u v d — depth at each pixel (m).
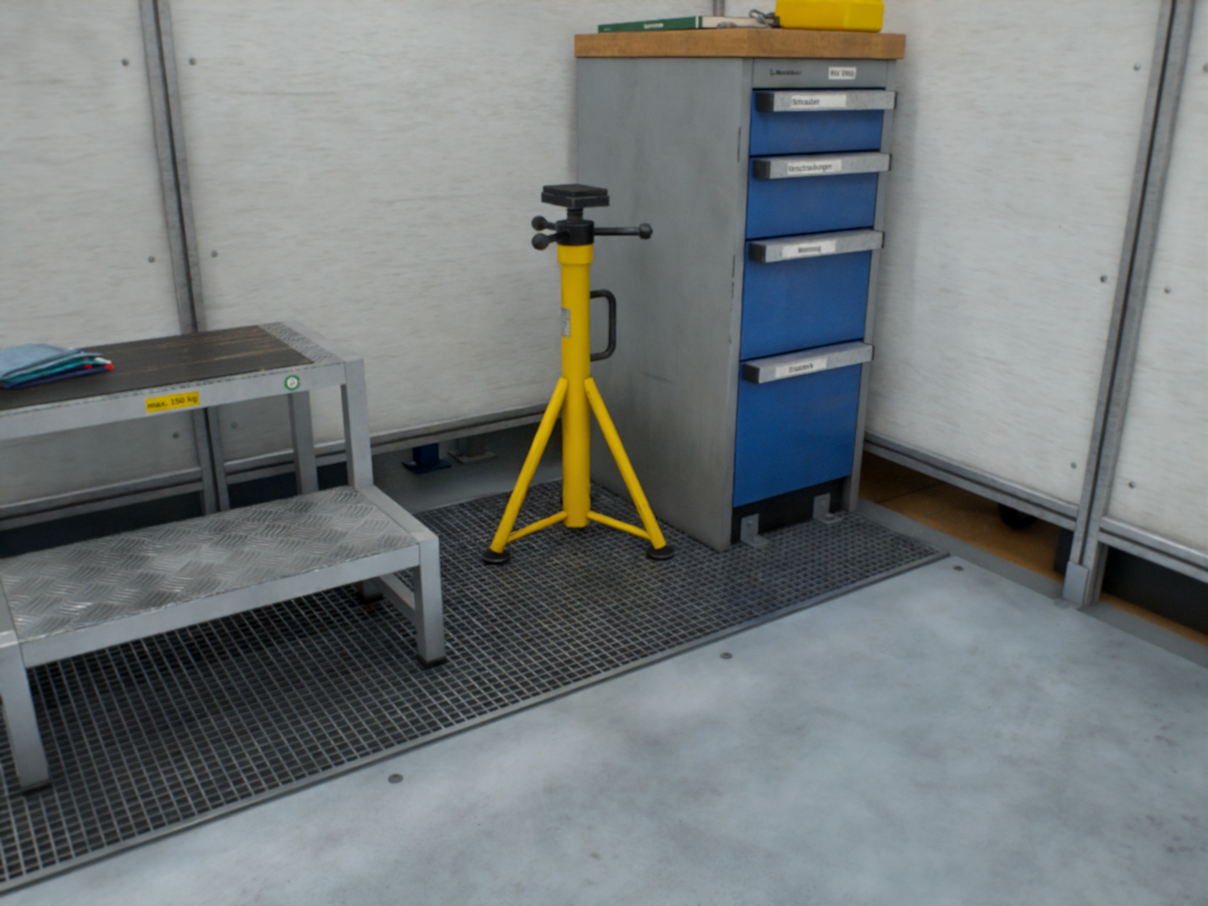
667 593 1.733
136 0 1.582
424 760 1.315
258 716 1.401
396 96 1.849
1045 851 1.163
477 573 1.807
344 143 1.822
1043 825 1.203
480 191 1.991
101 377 1.460
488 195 2.002
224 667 1.514
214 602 1.304
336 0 1.745
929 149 1.805
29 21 1.514
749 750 1.337
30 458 1.686
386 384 1.999
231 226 1.757
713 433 1.829
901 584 1.765
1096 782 1.276
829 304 1.850
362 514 1.528
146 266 1.701
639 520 2.009
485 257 2.037
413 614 1.526
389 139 1.864
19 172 1.563
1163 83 1.449
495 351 2.110
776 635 1.607
